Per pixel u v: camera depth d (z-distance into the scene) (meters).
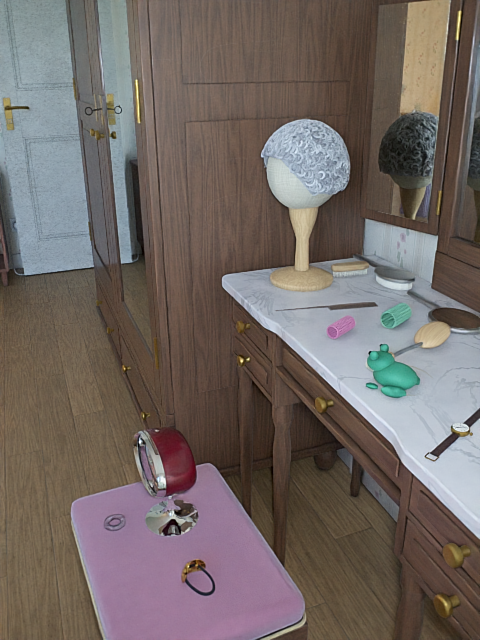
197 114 1.324
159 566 0.953
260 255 1.507
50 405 2.308
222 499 1.102
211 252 1.457
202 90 1.308
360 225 1.583
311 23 1.332
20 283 3.645
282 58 1.339
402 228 1.454
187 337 1.526
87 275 3.766
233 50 1.295
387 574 1.513
